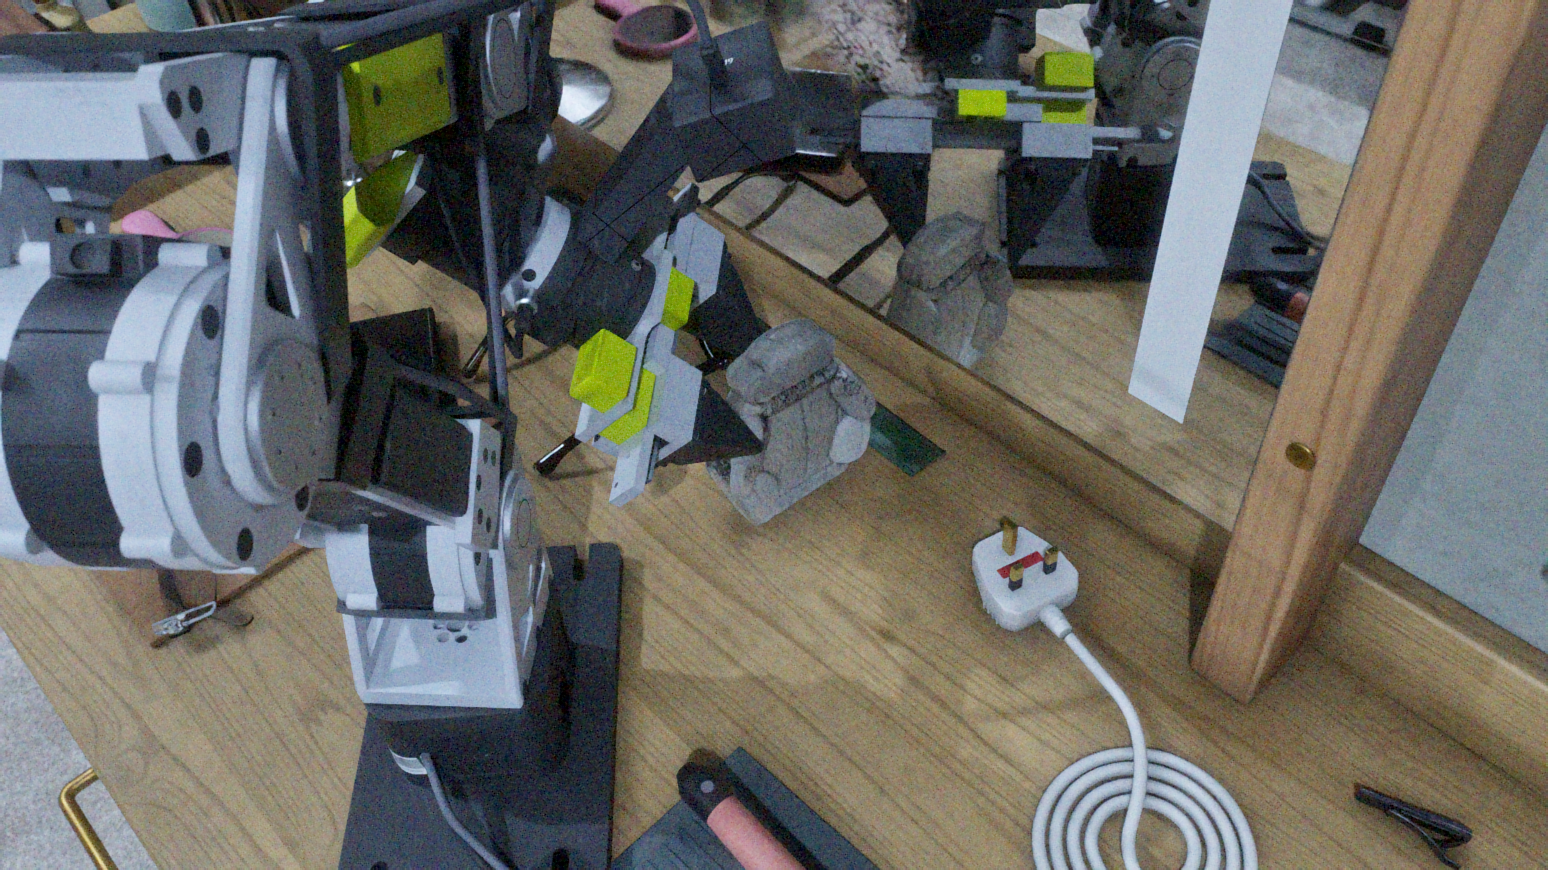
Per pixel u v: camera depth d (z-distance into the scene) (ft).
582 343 2.064
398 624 1.999
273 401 1.099
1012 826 2.030
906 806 2.062
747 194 2.488
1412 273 1.476
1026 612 2.221
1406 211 1.439
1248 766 2.081
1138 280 1.845
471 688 1.913
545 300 1.981
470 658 1.950
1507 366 1.736
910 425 2.638
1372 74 1.416
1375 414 1.670
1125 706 2.111
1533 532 1.847
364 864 1.995
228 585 2.418
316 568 2.455
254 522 1.136
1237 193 1.635
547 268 1.964
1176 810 2.011
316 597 2.408
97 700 2.274
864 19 1.975
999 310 2.113
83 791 4.947
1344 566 2.067
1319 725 2.126
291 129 1.123
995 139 1.905
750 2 2.159
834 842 2.019
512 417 1.859
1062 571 2.271
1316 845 1.985
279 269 1.143
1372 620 2.081
